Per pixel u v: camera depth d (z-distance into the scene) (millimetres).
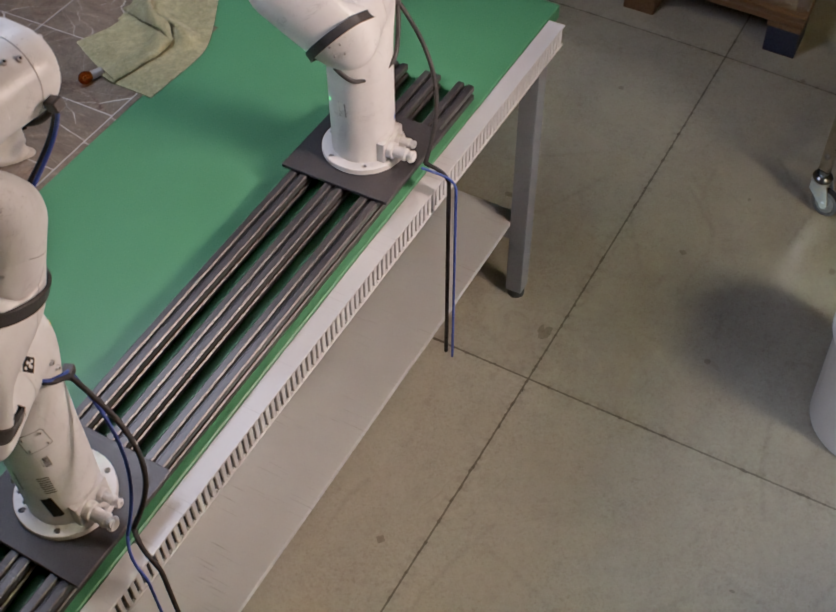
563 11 3313
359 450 2308
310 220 1611
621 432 2334
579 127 2965
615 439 2323
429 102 1830
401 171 1668
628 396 2394
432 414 2367
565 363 2453
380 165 1662
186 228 1645
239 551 1900
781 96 3057
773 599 2079
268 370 1481
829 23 3292
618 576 2118
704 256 2660
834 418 2227
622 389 2406
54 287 1571
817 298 2572
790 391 2399
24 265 953
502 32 1956
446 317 1896
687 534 2175
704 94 3059
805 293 2583
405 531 2185
